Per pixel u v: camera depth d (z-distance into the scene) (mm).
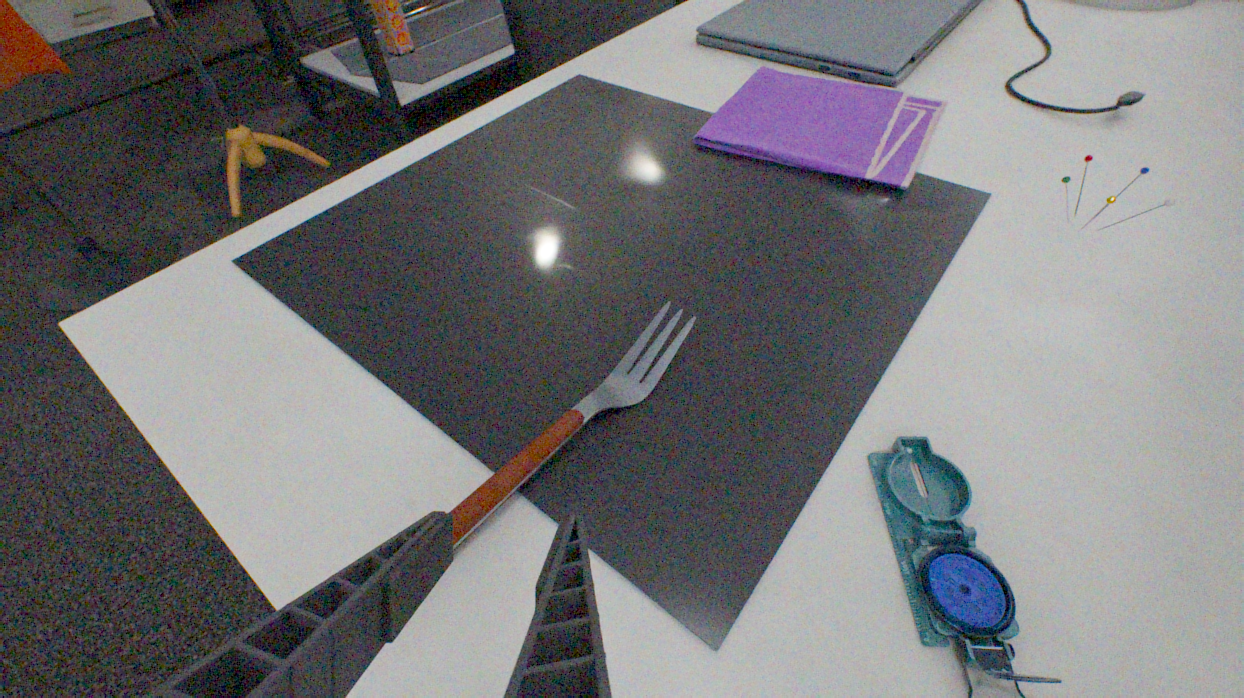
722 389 278
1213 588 207
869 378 278
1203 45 528
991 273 328
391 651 206
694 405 272
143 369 310
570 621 84
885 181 386
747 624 206
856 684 192
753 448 254
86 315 343
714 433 261
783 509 234
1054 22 585
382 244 375
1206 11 584
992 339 294
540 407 276
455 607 215
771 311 314
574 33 810
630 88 526
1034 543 221
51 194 1898
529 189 412
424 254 365
